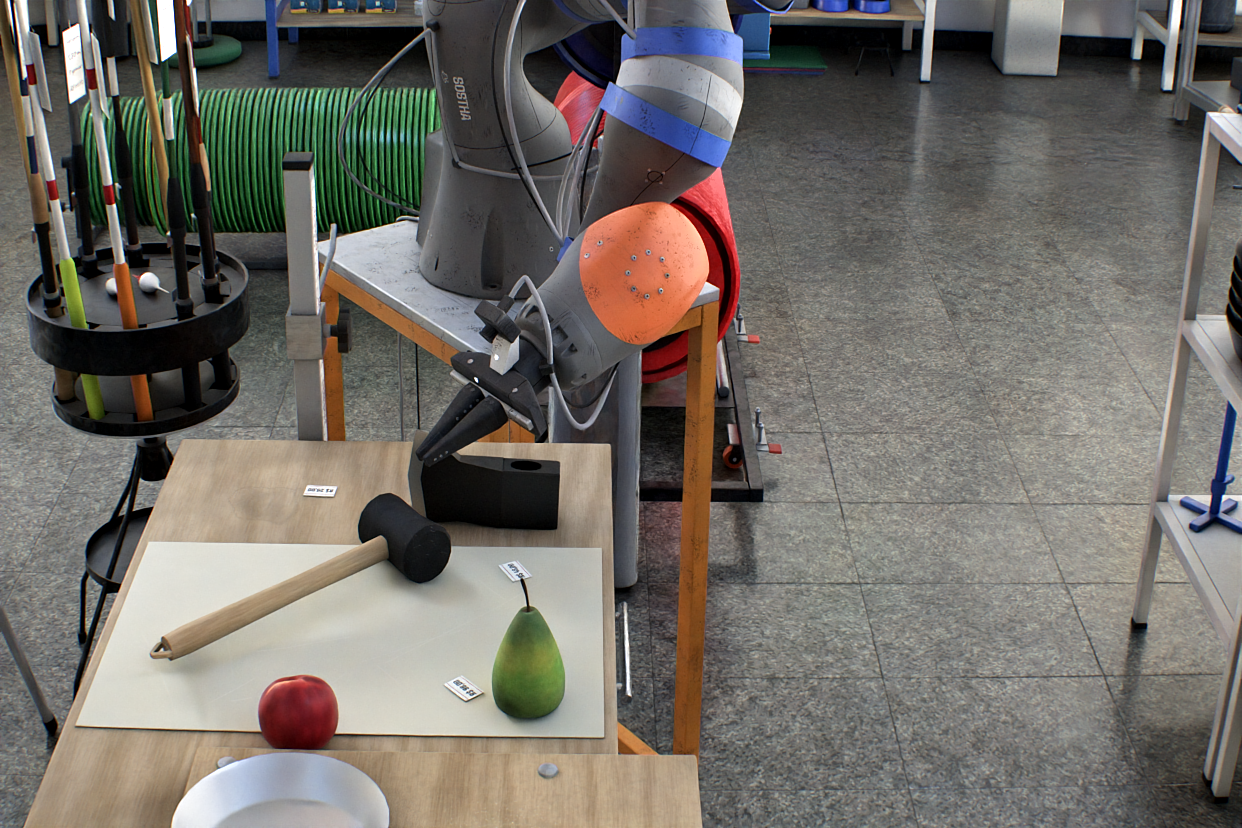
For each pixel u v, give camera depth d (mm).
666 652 3249
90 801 1462
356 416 4061
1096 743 3014
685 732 2633
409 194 4740
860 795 2889
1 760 2909
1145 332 4569
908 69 6710
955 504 3749
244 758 1473
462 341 2200
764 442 3812
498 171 2271
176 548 1826
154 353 2667
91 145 4721
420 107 4791
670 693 3137
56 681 3117
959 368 4347
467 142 2273
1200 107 6034
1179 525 3139
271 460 2002
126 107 4765
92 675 1624
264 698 1507
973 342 4486
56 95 6286
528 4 2190
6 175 5513
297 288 1987
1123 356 4432
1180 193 5551
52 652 3197
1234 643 2792
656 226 1808
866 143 5889
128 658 1648
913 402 4176
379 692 1613
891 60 6816
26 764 2902
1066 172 5691
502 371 1778
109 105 4775
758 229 5155
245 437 3960
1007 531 3652
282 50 6803
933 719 3076
